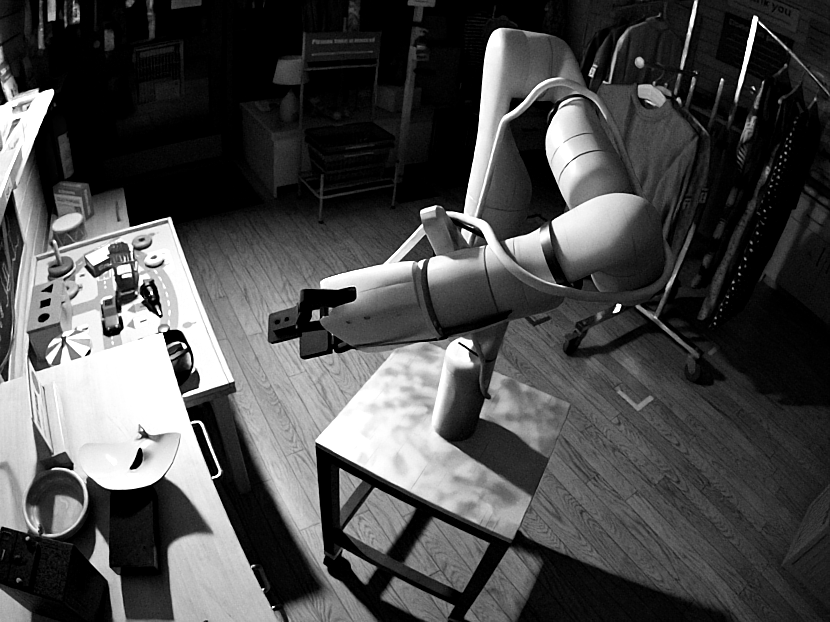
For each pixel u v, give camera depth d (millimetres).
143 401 753
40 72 1922
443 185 3323
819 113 2479
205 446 1583
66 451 609
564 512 1545
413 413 1048
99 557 524
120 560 500
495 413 1072
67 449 621
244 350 1968
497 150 618
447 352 914
